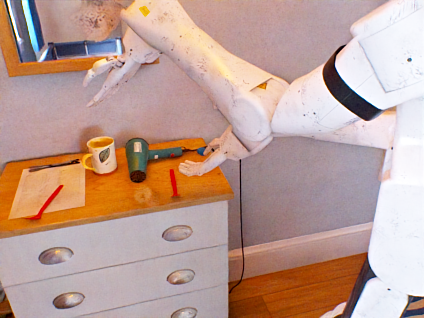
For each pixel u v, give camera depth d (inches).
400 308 30.93
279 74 58.72
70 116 53.65
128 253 45.84
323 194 72.42
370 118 18.47
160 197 44.56
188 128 59.06
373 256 28.49
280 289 73.74
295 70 59.09
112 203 43.75
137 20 27.59
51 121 53.30
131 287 48.43
